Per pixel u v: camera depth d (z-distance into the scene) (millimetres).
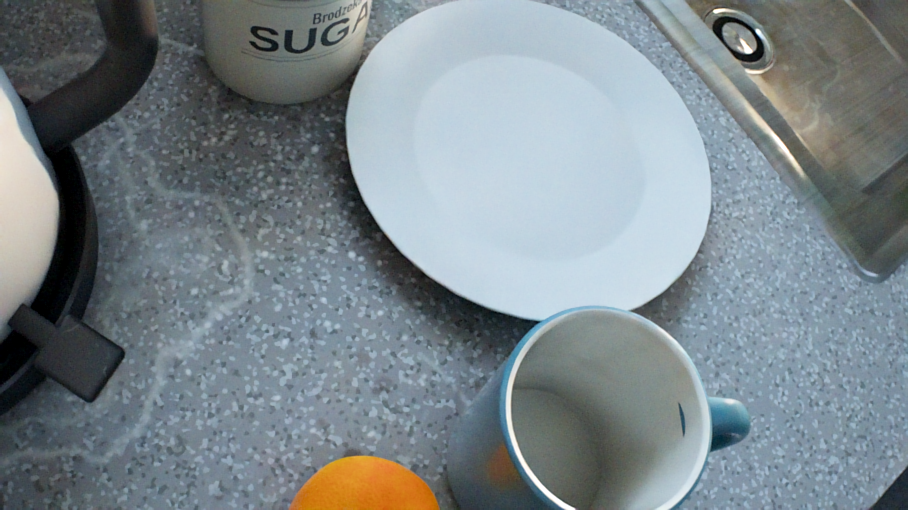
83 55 391
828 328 415
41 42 389
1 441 297
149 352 330
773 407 384
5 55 381
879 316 427
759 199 445
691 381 275
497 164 406
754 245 429
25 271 282
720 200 438
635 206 412
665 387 291
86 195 333
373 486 280
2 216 257
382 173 380
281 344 346
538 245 388
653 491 279
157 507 301
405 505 280
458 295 357
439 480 333
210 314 345
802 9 816
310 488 283
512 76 435
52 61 385
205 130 387
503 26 443
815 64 776
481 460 278
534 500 248
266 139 392
